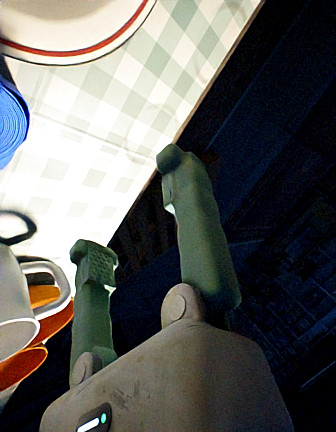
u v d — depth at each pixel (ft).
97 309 0.492
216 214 0.395
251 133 6.439
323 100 5.319
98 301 0.508
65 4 0.588
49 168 0.868
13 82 0.647
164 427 0.194
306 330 24.715
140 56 0.807
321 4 4.869
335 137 5.214
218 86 4.603
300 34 5.070
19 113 0.627
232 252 13.290
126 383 0.244
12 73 0.633
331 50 6.191
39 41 0.581
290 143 8.415
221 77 4.501
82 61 0.657
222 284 0.289
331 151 5.294
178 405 0.194
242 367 0.245
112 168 1.044
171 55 0.872
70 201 1.021
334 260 23.584
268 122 6.606
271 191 10.541
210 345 0.230
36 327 0.833
